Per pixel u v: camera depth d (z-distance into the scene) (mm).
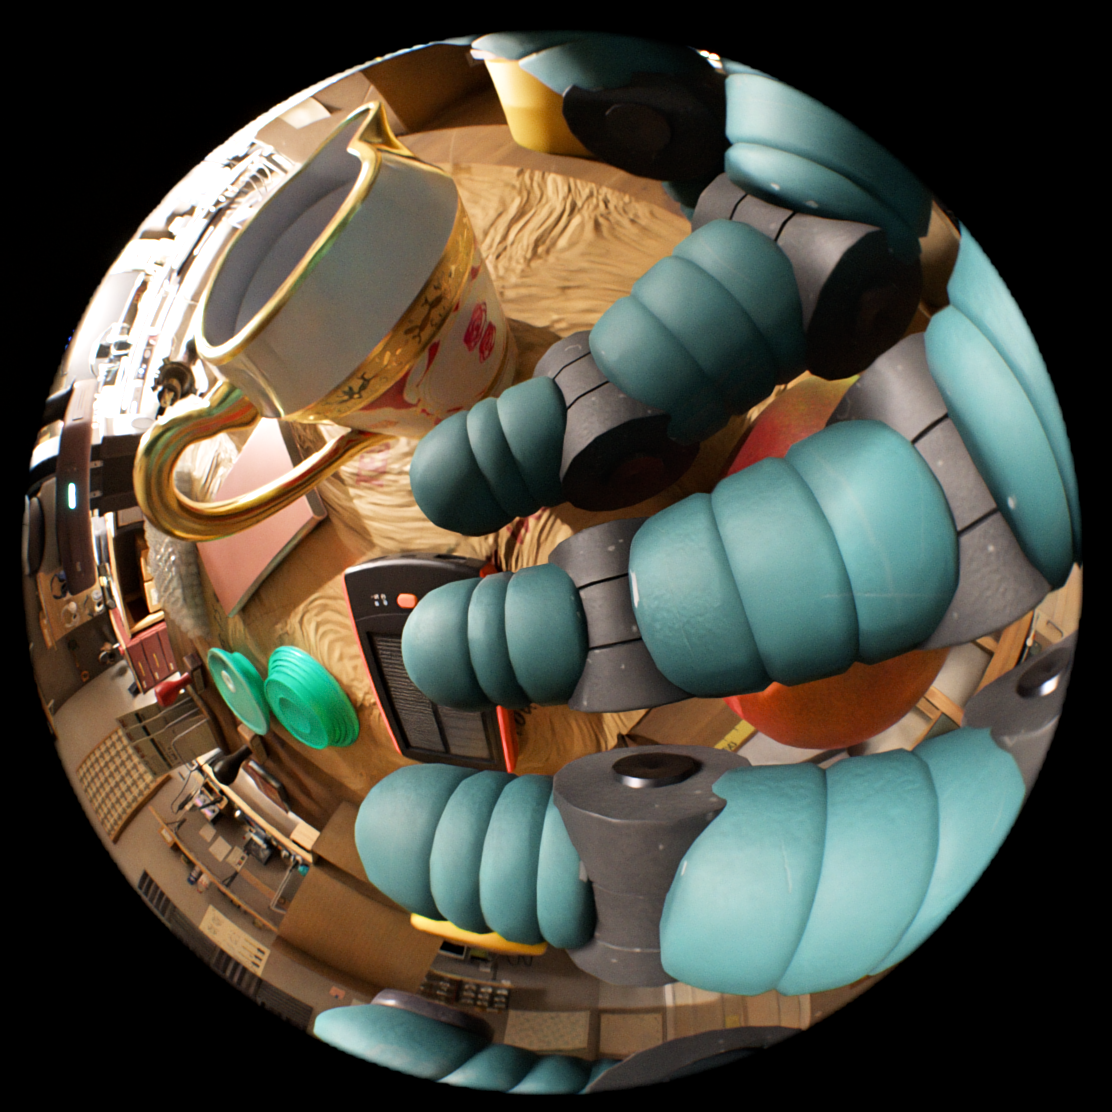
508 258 84
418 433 81
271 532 114
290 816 1008
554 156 62
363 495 116
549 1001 513
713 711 134
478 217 77
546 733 143
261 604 140
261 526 114
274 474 106
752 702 58
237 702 150
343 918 137
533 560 118
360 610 113
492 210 76
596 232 78
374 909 167
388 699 127
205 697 205
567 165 64
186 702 197
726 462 73
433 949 154
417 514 117
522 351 96
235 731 209
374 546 122
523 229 79
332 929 115
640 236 77
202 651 172
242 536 117
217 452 115
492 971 684
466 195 72
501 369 81
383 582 108
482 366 68
